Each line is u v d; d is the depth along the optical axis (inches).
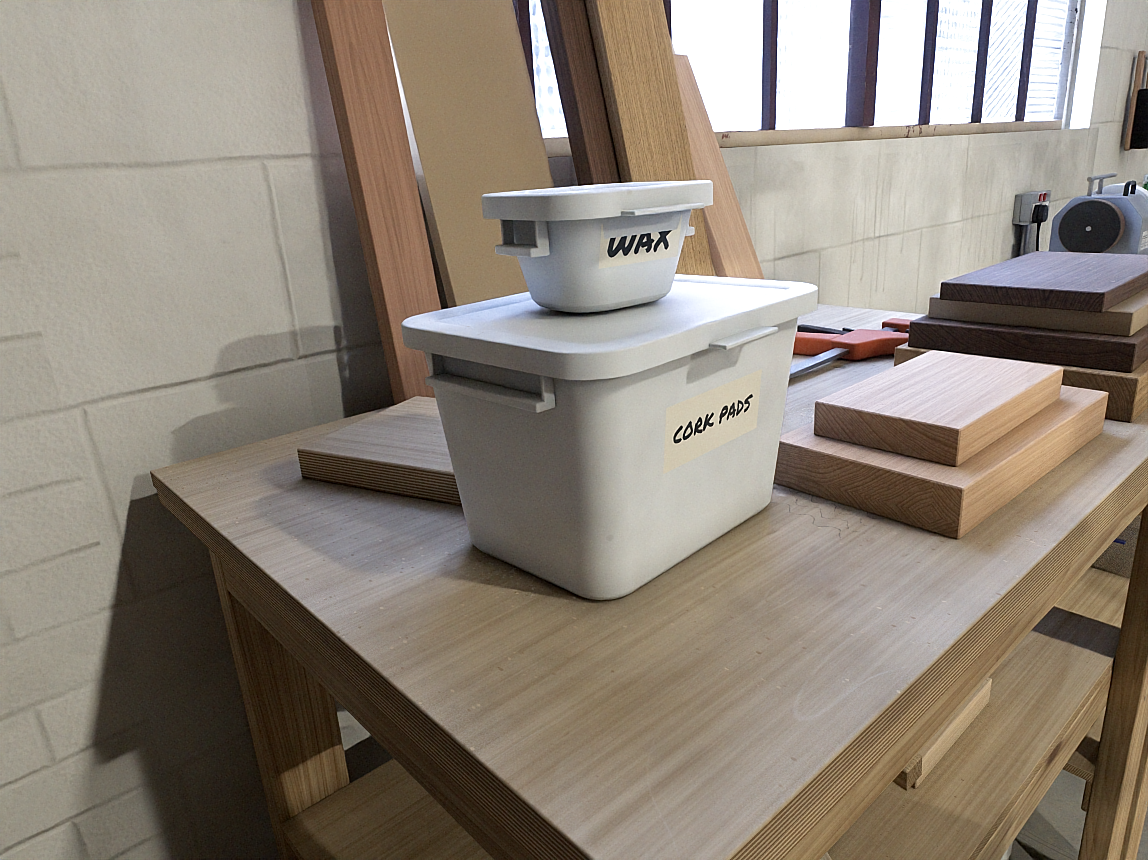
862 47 66.93
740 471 22.59
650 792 13.91
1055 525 22.49
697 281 25.28
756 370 21.73
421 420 31.51
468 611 19.96
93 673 33.34
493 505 21.44
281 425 36.68
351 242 37.19
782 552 21.92
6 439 29.64
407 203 35.18
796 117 64.73
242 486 29.11
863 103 68.08
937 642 17.57
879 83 72.07
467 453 21.44
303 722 35.31
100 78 29.36
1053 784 66.03
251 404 35.55
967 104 84.46
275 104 33.68
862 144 65.13
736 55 58.34
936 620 18.38
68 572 31.94
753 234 57.73
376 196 34.19
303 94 34.38
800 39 63.04
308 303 36.39
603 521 18.84
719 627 18.63
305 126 34.71
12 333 29.11
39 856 33.35
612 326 19.43
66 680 32.69
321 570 22.51
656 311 20.98
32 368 29.74
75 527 31.78
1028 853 59.83
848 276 67.80
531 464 19.55
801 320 51.37
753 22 58.87
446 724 15.94
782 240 60.29
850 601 19.36
